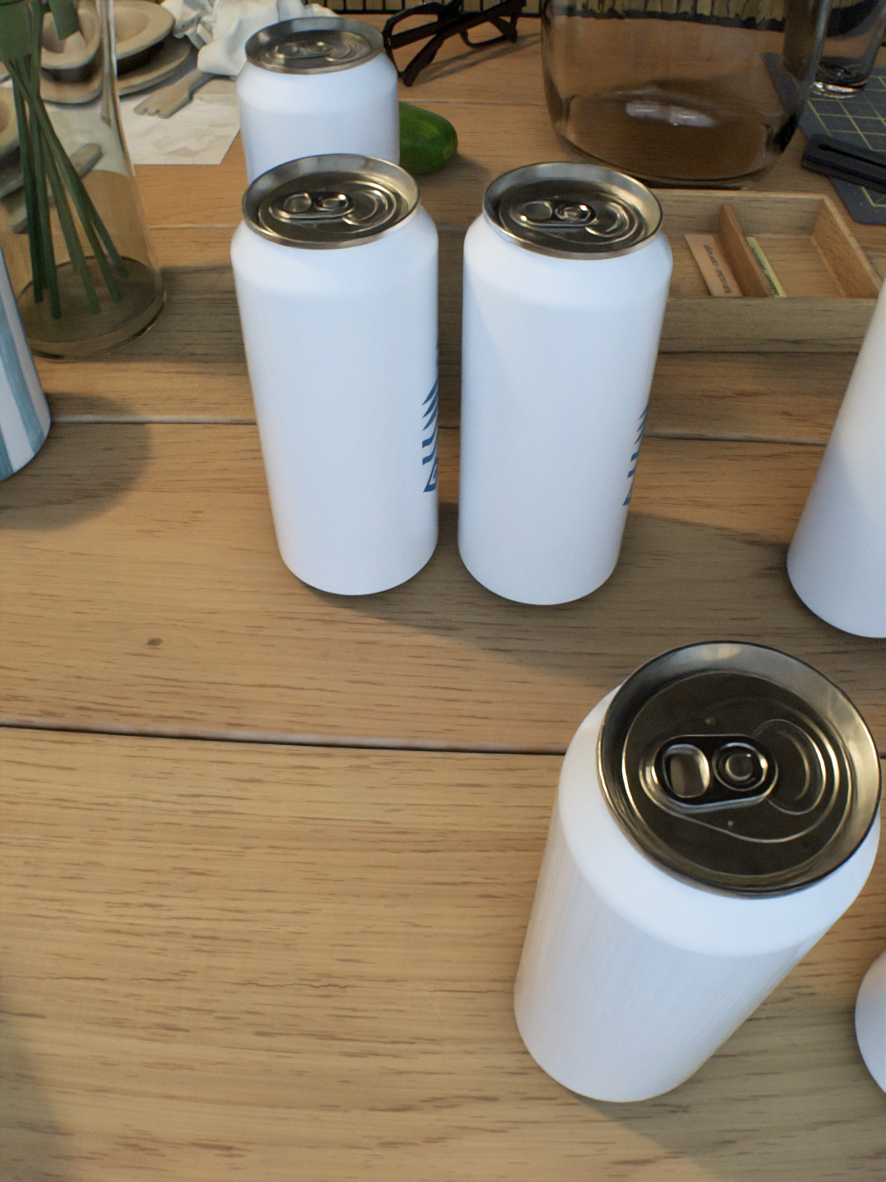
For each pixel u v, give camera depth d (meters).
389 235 0.303
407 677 0.402
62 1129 0.293
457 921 0.341
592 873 0.193
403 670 0.404
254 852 0.356
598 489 0.369
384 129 0.405
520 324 0.313
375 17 0.803
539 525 0.379
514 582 0.407
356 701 0.395
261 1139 0.294
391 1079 0.307
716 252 0.567
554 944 0.233
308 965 0.330
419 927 0.339
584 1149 0.293
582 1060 0.269
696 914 0.182
